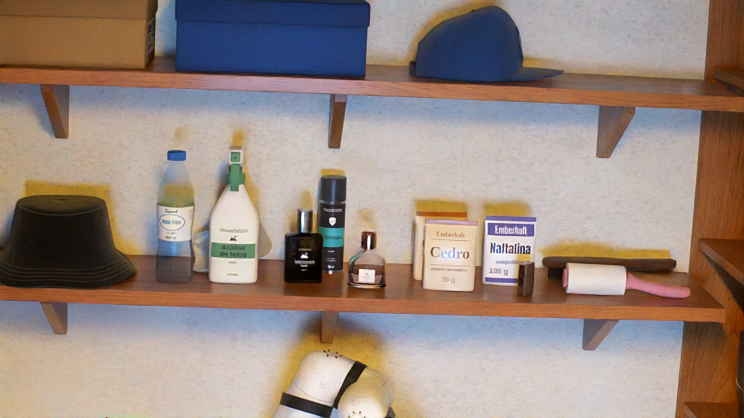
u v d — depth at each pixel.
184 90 2.765
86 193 2.789
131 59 2.517
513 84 2.558
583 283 2.657
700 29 2.806
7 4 2.483
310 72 2.543
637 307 2.614
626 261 2.781
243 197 2.615
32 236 2.557
